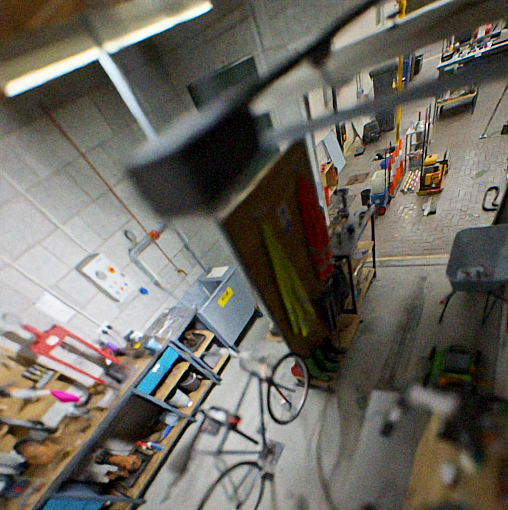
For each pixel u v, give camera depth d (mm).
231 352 1359
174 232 2664
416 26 1019
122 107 2052
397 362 2520
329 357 2553
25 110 1624
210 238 3074
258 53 1978
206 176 486
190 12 1268
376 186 3764
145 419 2853
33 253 1797
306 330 2035
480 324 2466
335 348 2586
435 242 3306
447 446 1143
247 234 1343
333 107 5035
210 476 2471
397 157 4172
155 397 2502
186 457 1102
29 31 854
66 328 2054
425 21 1044
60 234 1897
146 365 2204
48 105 1704
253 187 1306
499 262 2249
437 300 2786
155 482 2628
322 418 2440
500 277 2135
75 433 1992
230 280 2872
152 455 2624
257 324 3522
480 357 2158
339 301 2581
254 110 551
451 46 4629
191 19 1944
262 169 2755
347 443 2234
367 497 1168
